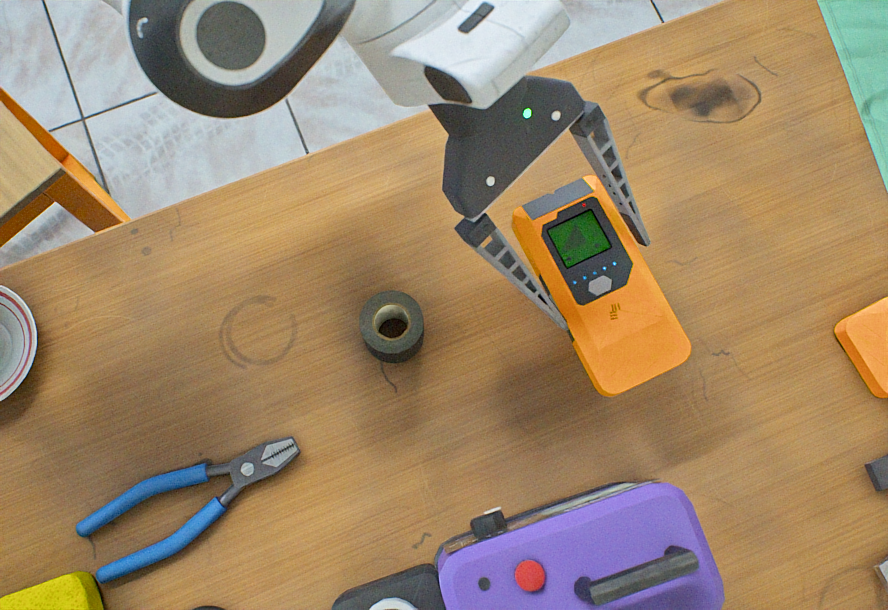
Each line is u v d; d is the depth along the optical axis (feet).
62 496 2.066
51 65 5.391
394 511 2.067
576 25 5.500
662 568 1.507
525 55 1.262
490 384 2.142
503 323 2.179
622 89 2.337
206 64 1.231
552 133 1.637
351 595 1.902
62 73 5.379
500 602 1.601
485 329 2.175
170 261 2.207
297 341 2.162
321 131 5.307
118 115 5.316
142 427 2.107
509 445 2.108
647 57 2.360
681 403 2.137
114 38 5.440
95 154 5.261
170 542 2.003
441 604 1.895
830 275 2.220
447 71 1.281
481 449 2.105
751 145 2.302
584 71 2.348
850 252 2.235
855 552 2.058
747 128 2.314
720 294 2.204
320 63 5.416
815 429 2.126
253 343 2.160
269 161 5.256
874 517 2.078
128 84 5.366
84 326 2.165
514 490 2.082
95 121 5.305
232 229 2.230
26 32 5.443
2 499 2.063
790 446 2.115
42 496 2.066
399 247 2.223
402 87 1.432
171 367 2.143
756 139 2.307
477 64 1.253
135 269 2.201
